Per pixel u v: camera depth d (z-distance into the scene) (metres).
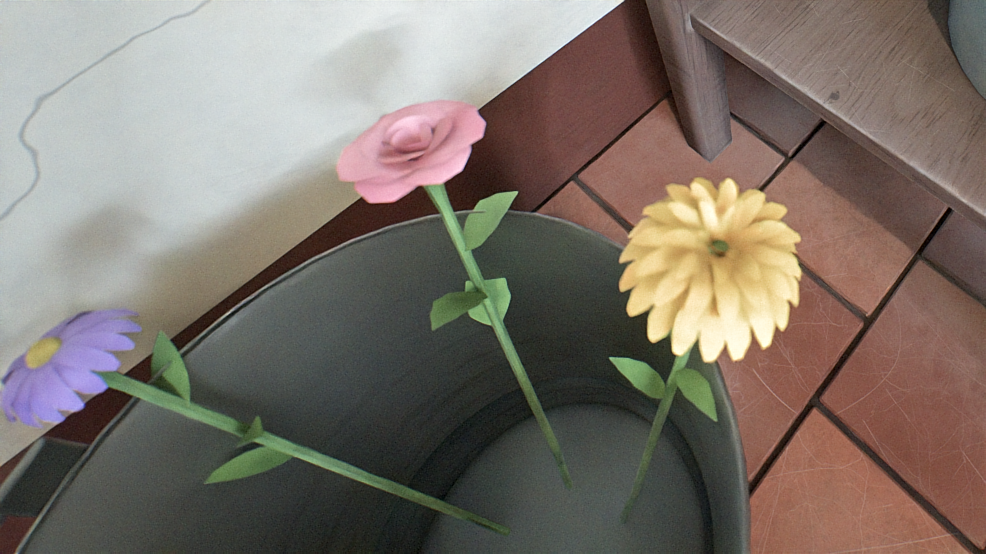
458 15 0.444
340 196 0.441
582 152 0.635
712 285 0.230
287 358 0.328
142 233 0.353
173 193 0.355
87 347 0.242
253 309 0.306
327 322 0.336
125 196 0.337
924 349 0.537
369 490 0.395
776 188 0.631
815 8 0.483
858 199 0.623
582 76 0.578
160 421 0.286
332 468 0.337
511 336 0.415
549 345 0.429
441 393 0.417
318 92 0.392
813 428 0.502
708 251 0.244
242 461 0.314
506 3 0.471
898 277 0.584
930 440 0.496
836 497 0.475
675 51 0.521
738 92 0.703
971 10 0.414
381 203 0.471
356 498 0.387
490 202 0.331
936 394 0.516
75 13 0.286
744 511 0.250
